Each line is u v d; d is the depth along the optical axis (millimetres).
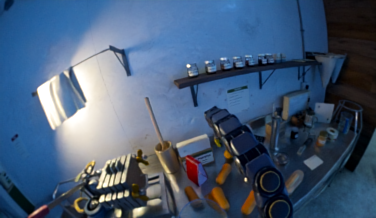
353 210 685
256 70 649
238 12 664
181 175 770
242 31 730
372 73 613
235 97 915
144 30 563
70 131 605
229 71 643
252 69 639
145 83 689
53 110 370
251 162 230
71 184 726
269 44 825
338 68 921
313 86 1197
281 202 177
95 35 469
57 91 347
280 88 1027
